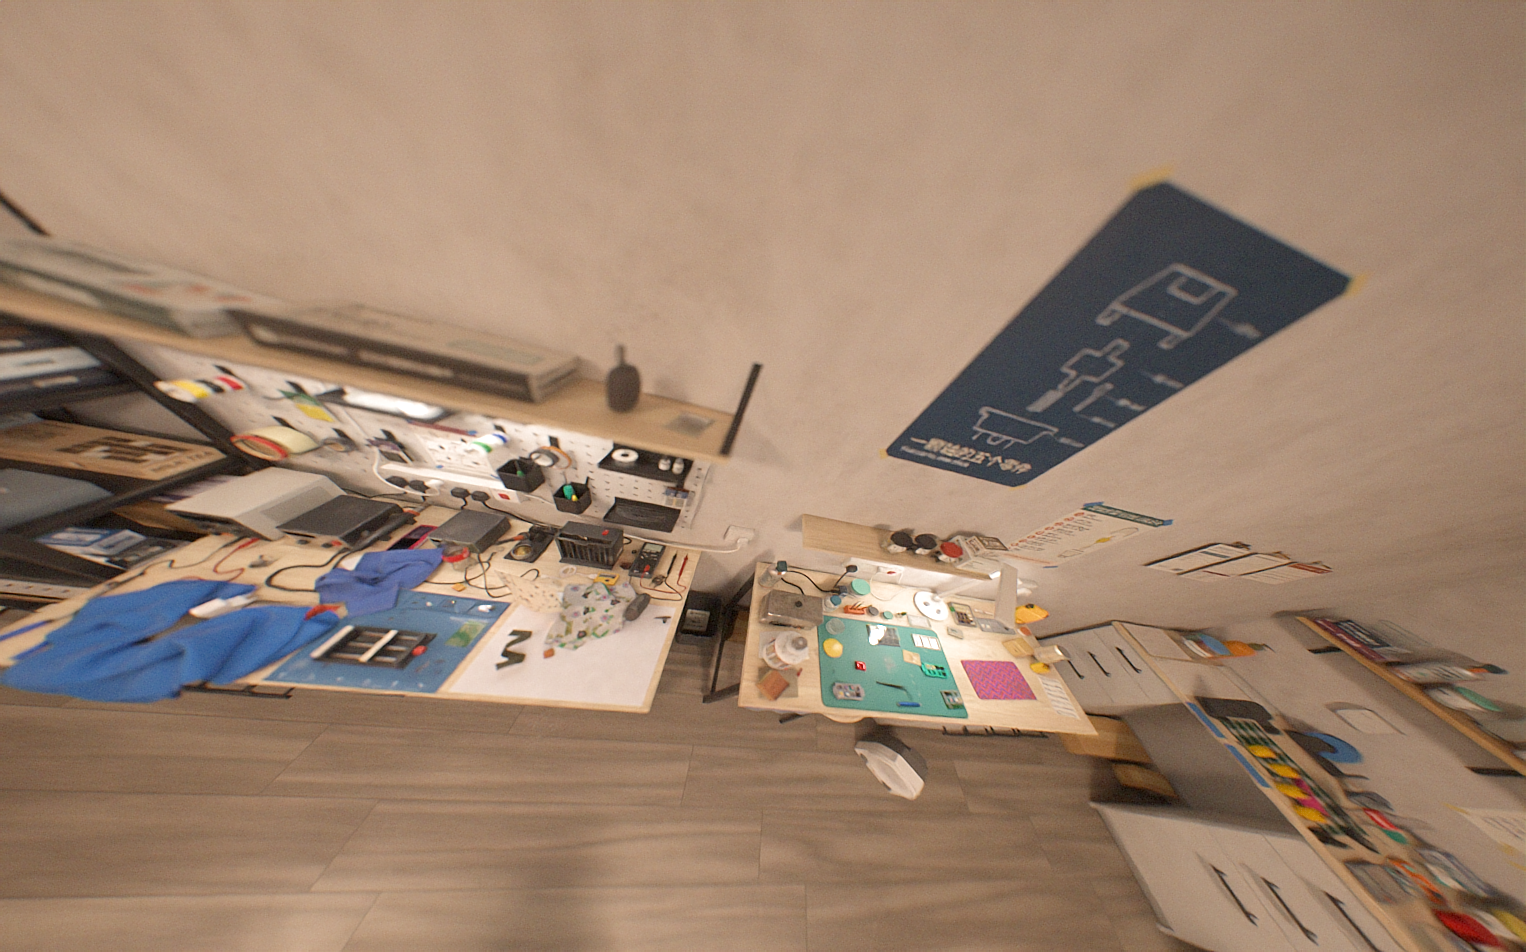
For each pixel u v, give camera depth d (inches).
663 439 20.73
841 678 37.45
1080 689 62.60
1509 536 34.83
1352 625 47.86
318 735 39.11
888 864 43.56
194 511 28.17
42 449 27.20
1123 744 63.55
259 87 14.09
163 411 30.35
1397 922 32.86
